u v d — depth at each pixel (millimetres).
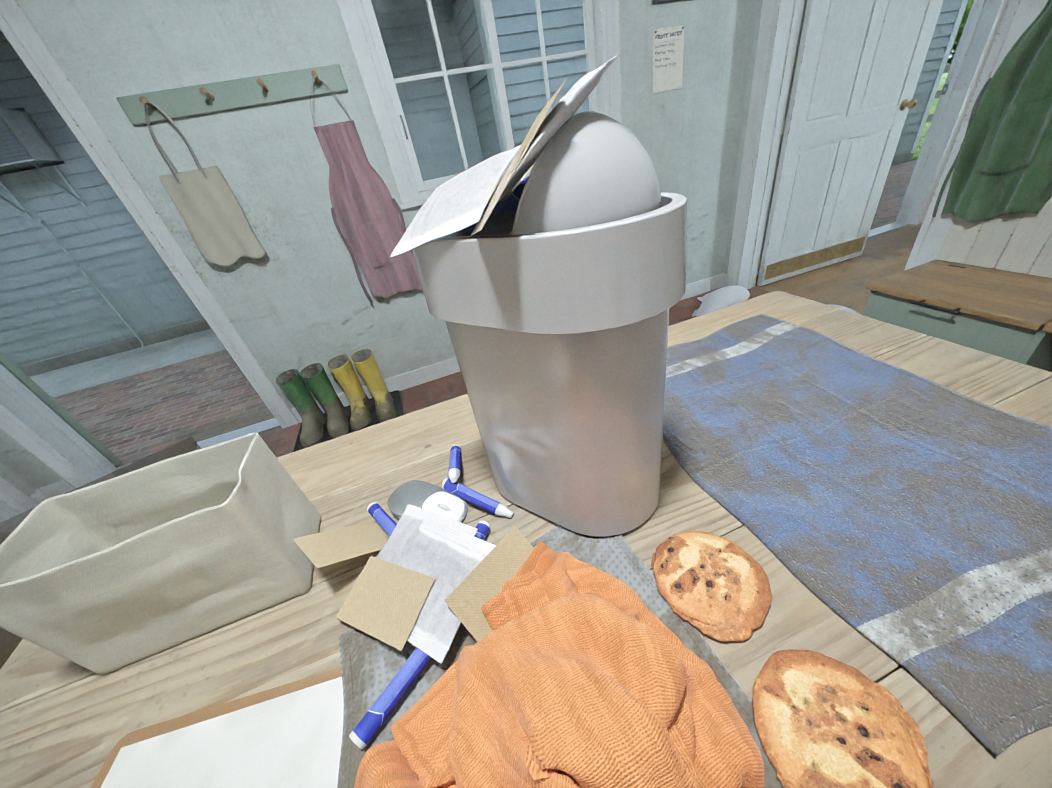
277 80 1593
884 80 2351
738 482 433
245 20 1498
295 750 296
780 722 256
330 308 2122
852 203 2760
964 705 254
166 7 1415
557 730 220
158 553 328
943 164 3179
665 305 269
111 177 1575
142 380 3461
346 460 594
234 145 1664
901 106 2468
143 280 4069
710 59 2158
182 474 416
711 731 248
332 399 2194
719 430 507
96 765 313
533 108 3673
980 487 380
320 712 315
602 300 249
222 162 1678
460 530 409
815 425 485
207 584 362
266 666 357
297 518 439
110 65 1437
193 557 341
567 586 341
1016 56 1303
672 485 450
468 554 371
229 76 1557
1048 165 1317
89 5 1354
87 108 1464
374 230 1949
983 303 1376
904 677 275
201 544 340
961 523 354
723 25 2094
